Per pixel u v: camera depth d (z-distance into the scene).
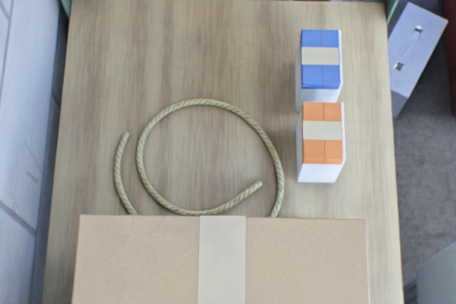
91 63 1.011
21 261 0.879
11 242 0.838
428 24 2.634
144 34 1.026
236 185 0.954
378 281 0.914
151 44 1.021
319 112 0.885
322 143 0.872
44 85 0.973
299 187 0.953
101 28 1.029
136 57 1.014
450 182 2.668
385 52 1.018
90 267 0.737
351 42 1.023
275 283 0.733
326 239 0.748
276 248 0.745
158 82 1.002
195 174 0.959
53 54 1.019
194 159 0.965
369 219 0.940
